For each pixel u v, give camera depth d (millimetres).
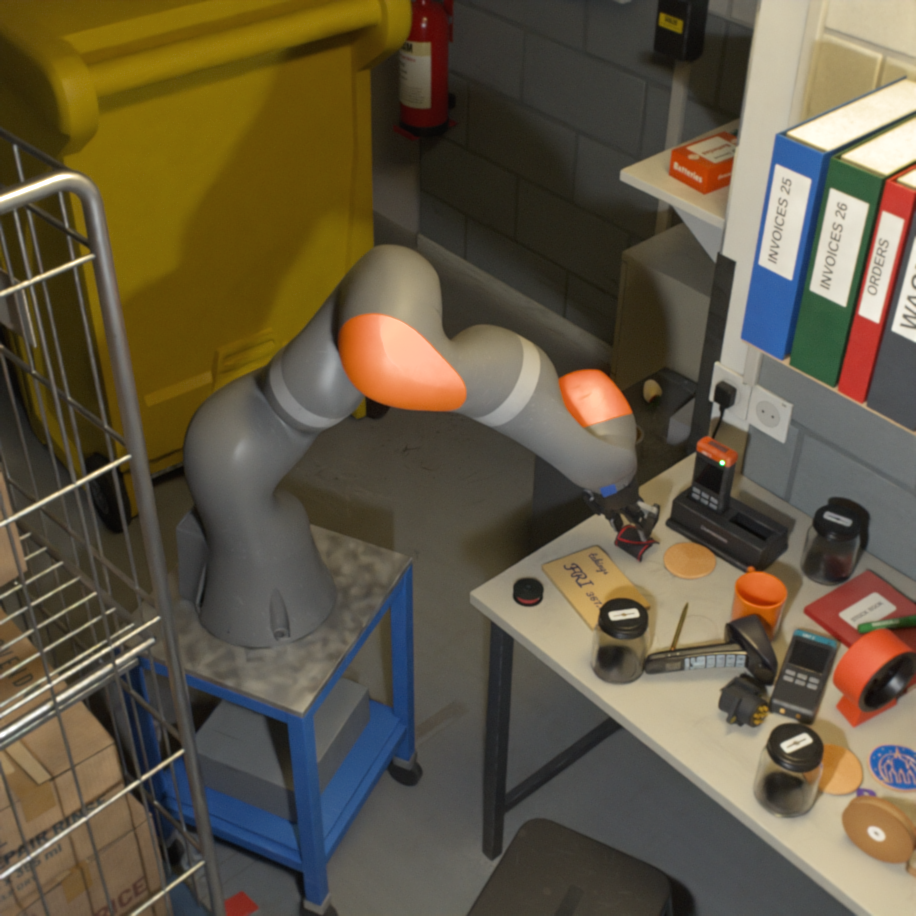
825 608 2171
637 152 3568
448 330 4137
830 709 2025
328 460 3641
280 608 2236
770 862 2666
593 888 2077
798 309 1829
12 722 1771
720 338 2357
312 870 2417
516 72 3797
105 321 1548
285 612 2237
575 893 2070
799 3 1952
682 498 2314
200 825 2150
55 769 1994
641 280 3105
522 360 1863
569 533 2328
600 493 2093
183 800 2511
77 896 2143
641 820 2742
